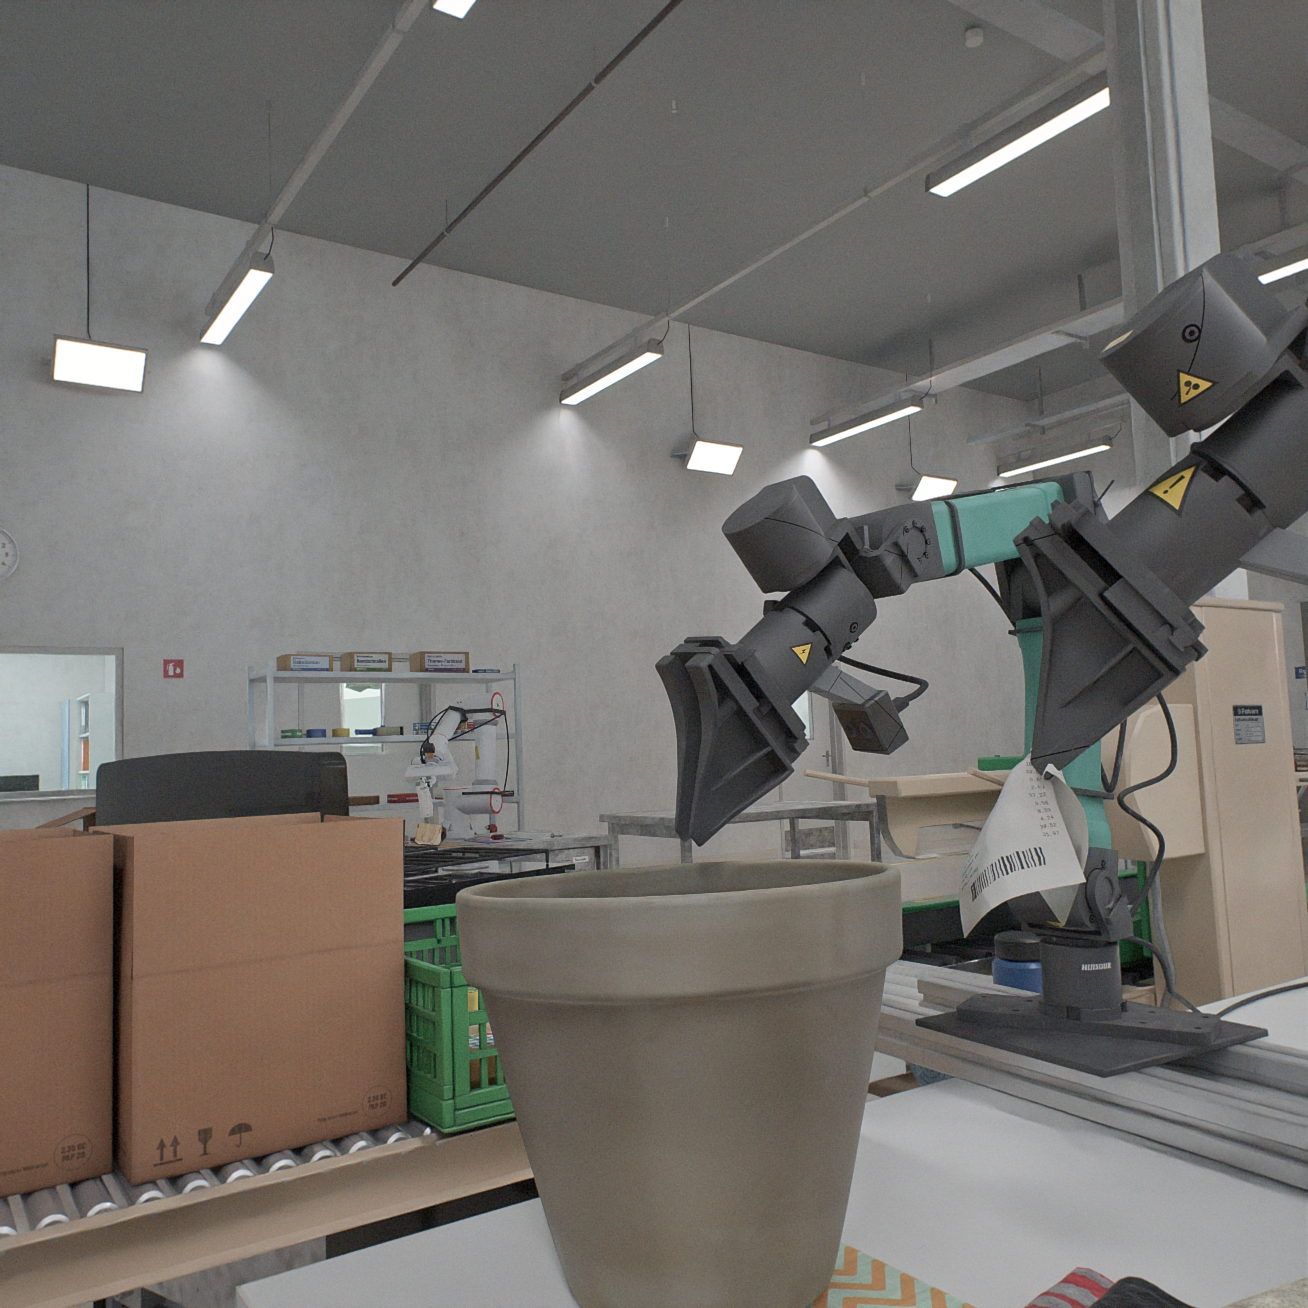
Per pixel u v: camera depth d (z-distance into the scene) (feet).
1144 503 1.759
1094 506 3.063
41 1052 4.119
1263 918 6.777
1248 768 6.838
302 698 29.863
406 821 31.793
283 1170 4.247
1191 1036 2.820
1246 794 6.798
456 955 6.602
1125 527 1.758
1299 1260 1.984
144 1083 4.122
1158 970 6.795
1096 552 1.948
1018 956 6.193
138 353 27.137
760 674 2.356
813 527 2.447
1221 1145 2.433
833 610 2.478
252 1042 4.348
